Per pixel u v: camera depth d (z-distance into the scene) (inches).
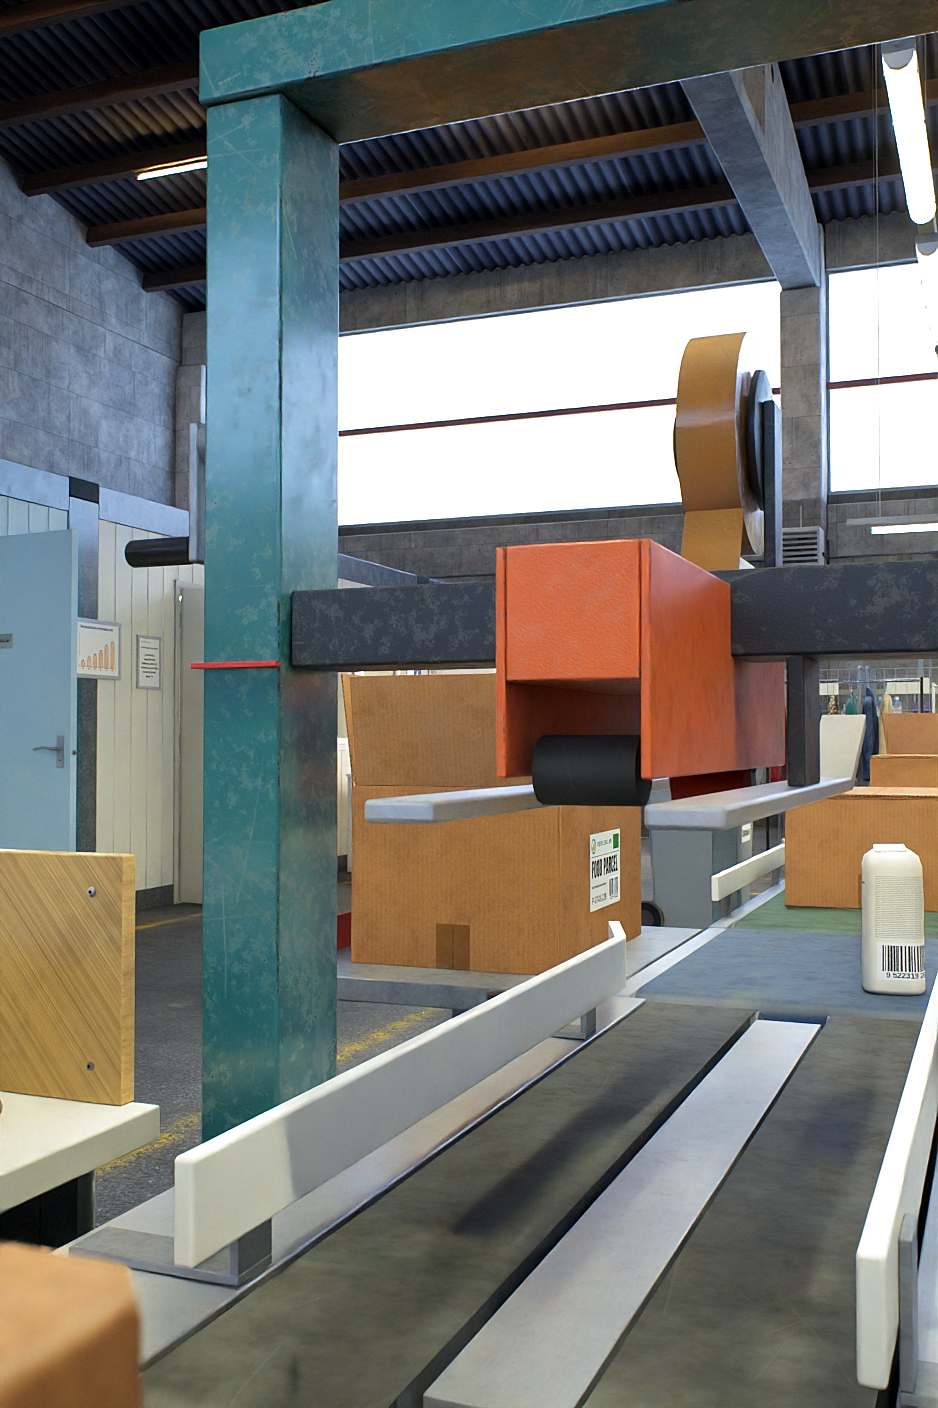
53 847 243.90
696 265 666.58
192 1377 24.17
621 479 682.98
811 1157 36.94
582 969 49.58
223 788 40.86
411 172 619.92
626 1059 48.34
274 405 40.53
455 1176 35.34
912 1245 23.18
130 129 605.64
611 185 623.44
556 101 41.48
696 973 65.95
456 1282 28.41
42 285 656.34
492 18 37.94
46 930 42.84
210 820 41.00
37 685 246.78
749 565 101.47
